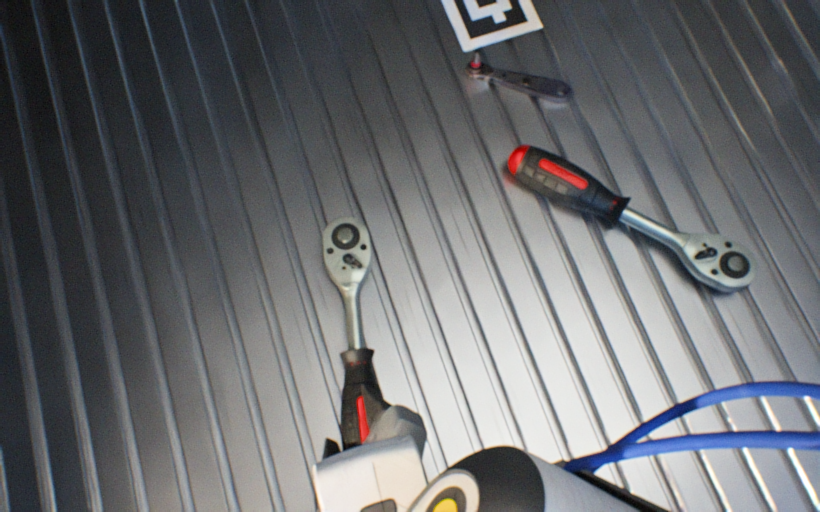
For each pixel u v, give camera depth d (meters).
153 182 0.744
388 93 0.787
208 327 0.687
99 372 0.673
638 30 0.800
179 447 0.663
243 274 0.705
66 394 0.666
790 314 0.695
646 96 0.777
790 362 0.680
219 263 0.721
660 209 0.743
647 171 0.745
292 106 0.767
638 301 0.698
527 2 0.812
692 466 0.648
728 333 0.690
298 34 0.811
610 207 0.696
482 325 0.689
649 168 0.745
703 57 0.789
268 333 0.686
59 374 0.672
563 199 0.706
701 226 0.724
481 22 0.803
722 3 0.811
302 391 0.668
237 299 0.697
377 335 0.685
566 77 0.781
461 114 0.765
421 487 0.441
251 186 0.736
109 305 0.695
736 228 0.723
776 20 0.804
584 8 0.809
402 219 0.726
